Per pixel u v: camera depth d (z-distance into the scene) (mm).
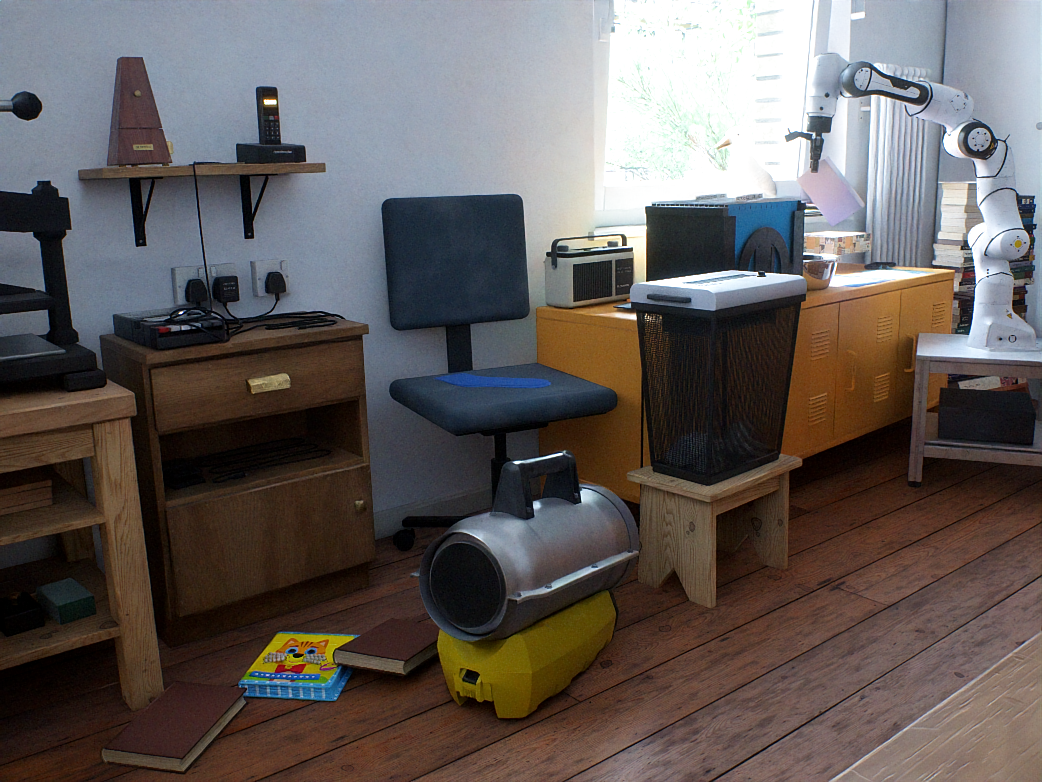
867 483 3066
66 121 2034
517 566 1700
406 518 2603
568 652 1832
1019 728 327
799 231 2827
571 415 2302
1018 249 2843
